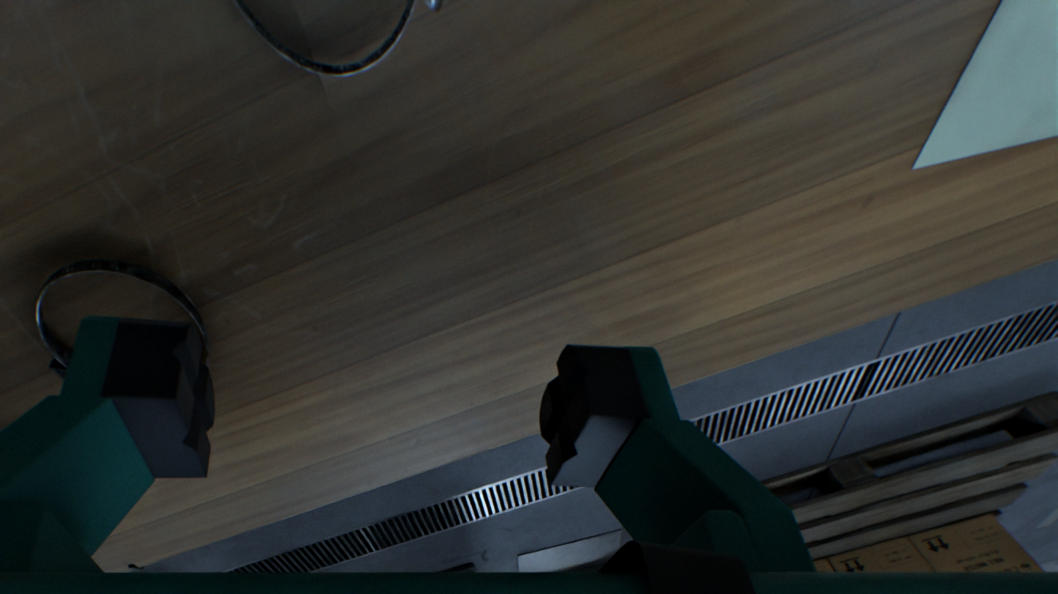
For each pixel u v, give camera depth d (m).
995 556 1.840
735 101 0.200
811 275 0.263
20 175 0.188
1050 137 0.226
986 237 0.259
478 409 0.303
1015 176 0.237
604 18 0.176
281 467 0.318
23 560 0.059
